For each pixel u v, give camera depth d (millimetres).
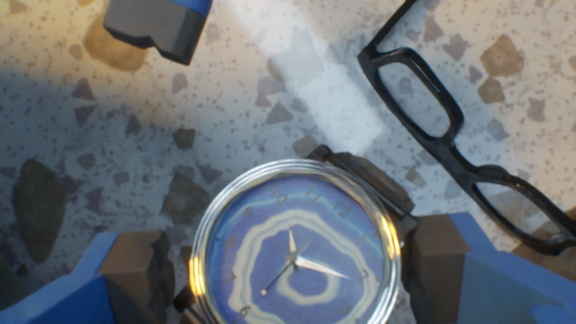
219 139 241
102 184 239
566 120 246
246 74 241
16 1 238
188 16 95
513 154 246
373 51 231
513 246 246
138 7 93
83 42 239
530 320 75
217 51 241
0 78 238
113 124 239
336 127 243
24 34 238
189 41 97
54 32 238
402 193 104
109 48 239
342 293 91
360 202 96
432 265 93
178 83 240
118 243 101
